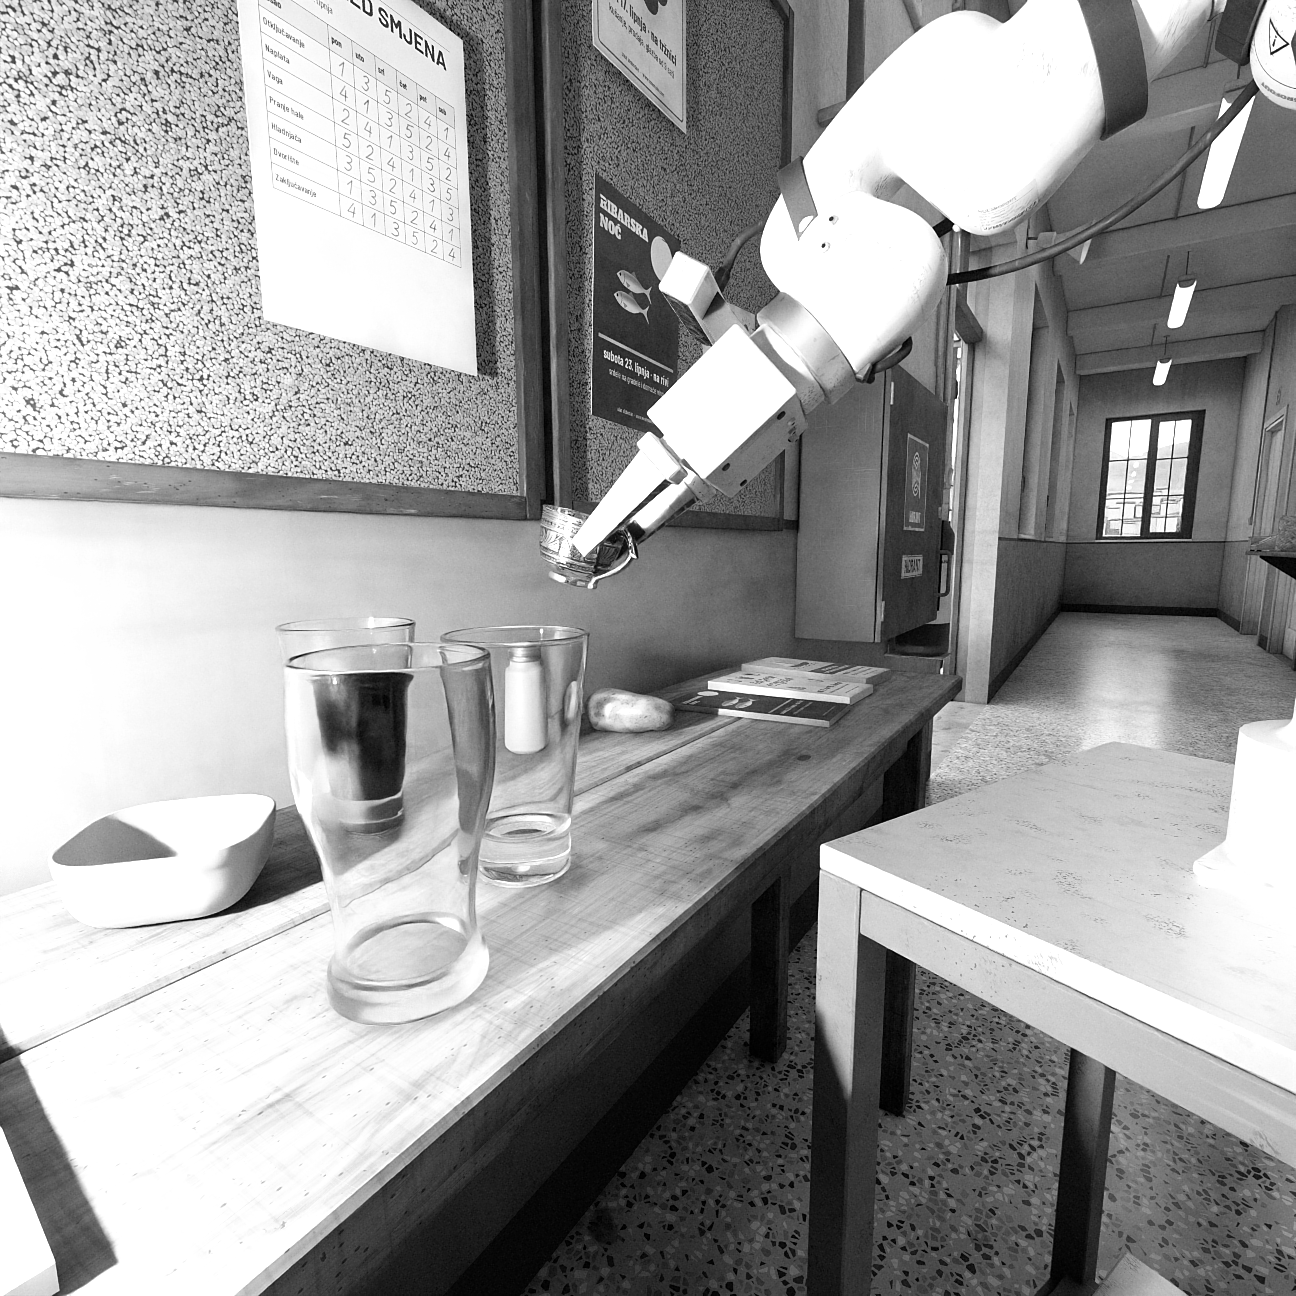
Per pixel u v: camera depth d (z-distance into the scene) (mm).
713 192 1071
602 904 406
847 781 634
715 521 1135
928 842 432
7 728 434
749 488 1253
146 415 472
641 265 928
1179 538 9539
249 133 504
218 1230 212
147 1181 229
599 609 931
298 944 366
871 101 409
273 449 544
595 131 833
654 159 936
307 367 562
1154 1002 286
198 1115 256
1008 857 410
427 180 632
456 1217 793
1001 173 385
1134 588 9795
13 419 416
